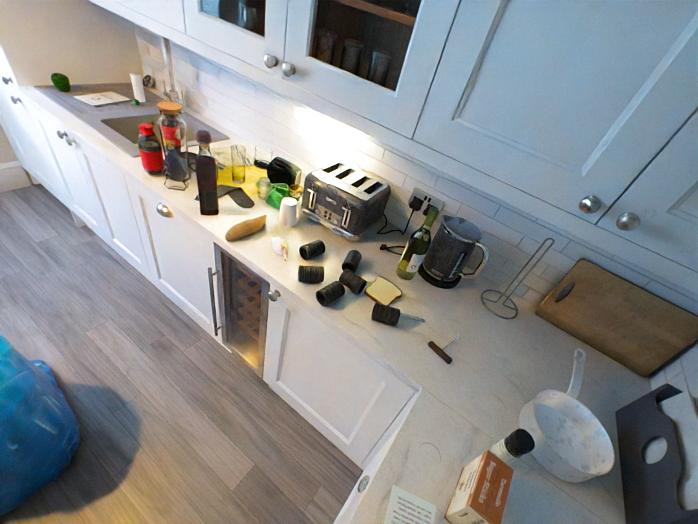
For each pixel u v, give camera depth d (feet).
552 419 2.878
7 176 7.356
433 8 2.357
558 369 3.375
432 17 2.386
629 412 2.953
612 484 2.574
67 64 5.598
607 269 3.463
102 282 6.245
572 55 2.073
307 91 3.303
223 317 4.805
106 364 5.131
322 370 3.892
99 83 6.105
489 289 4.099
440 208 4.201
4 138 7.035
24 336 5.154
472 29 2.283
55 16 5.182
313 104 3.334
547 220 2.584
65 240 6.799
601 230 2.406
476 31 2.275
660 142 2.006
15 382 3.200
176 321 5.995
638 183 2.155
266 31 3.239
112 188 5.037
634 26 1.869
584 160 2.285
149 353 5.426
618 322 3.521
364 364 3.281
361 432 3.991
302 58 3.148
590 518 2.341
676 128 1.940
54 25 5.225
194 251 4.399
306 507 4.363
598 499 2.458
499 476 2.032
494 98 2.422
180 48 5.645
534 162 2.440
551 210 2.535
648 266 2.344
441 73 2.521
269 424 5.038
